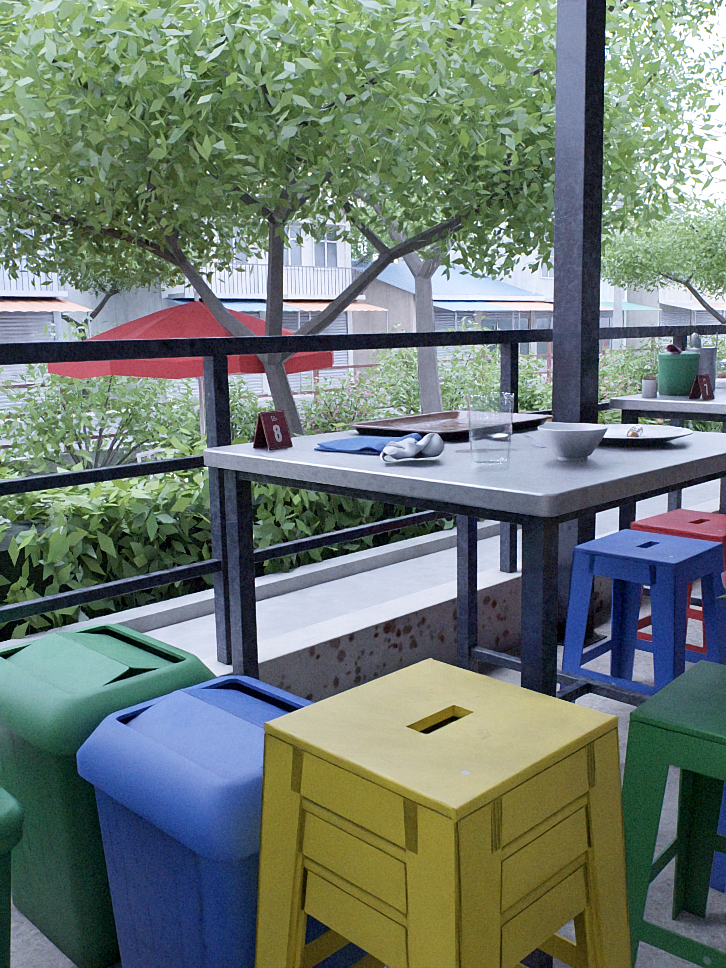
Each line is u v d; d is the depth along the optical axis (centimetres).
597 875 93.6
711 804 148.8
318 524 378.5
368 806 85.1
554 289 274.6
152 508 333.5
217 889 109.0
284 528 353.5
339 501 386.5
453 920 78.6
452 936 78.8
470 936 79.4
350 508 400.8
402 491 142.1
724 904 157.1
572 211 267.1
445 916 79.2
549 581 130.3
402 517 251.7
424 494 138.9
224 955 111.0
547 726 92.8
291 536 365.0
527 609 131.8
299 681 223.1
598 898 94.1
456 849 77.7
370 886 86.2
